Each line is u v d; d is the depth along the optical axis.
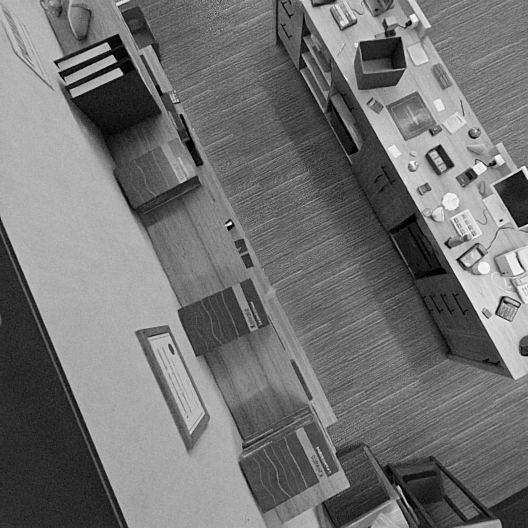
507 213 2.362
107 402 0.717
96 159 1.444
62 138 1.185
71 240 0.899
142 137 1.715
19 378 0.525
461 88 3.591
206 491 0.960
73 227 0.946
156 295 1.350
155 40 3.383
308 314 3.314
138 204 1.551
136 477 0.691
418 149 2.547
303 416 1.437
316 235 3.406
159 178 1.566
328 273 3.361
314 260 3.376
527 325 2.394
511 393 3.227
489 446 3.172
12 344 0.543
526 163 3.494
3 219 0.675
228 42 3.653
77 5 1.705
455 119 2.566
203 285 1.627
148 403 0.881
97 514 0.546
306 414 1.444
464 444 3.174
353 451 3.024
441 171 2.507
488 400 3.220
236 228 2.496
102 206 1.244
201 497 0.915
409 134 2.554
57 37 1.779
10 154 0.814
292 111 3.561
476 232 2.431
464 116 2.570
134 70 1.416
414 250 2.959
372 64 2.622
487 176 2.522
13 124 0.898
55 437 0.538
